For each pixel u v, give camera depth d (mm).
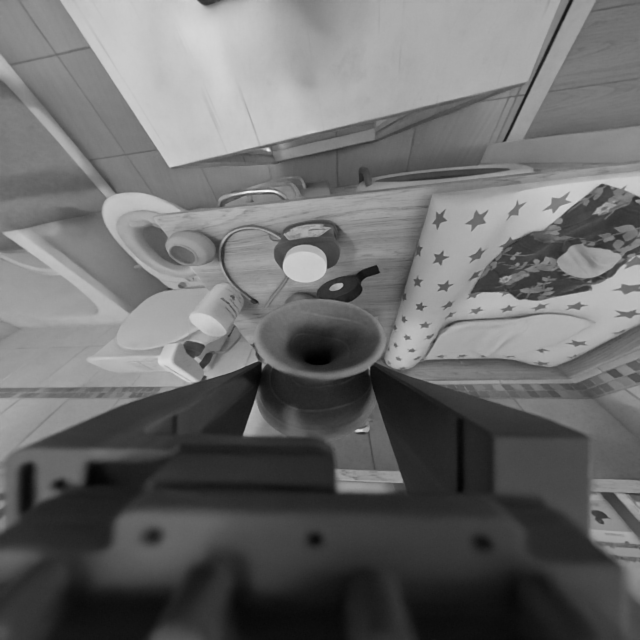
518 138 805
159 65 225
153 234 910
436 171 703
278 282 433
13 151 653
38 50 672
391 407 89
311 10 195
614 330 425
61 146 772
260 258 385
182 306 852
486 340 533
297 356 85
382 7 193
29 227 693
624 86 693
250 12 197
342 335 89
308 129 263
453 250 288
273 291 455
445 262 306
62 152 774
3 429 648
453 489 52
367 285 432
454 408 55
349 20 199
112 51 218
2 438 624
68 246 793
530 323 456
